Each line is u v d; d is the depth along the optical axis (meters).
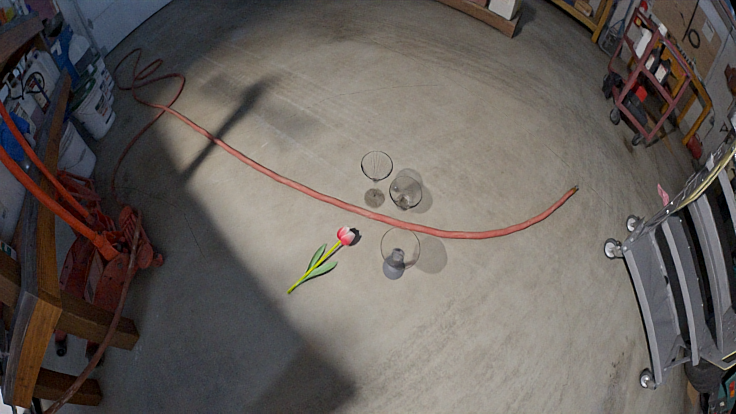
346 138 1.093
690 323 0.262
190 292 0.802
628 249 0.680
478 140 1.086
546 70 1.425
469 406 0.628
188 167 1.060
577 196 0.947
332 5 1.766
